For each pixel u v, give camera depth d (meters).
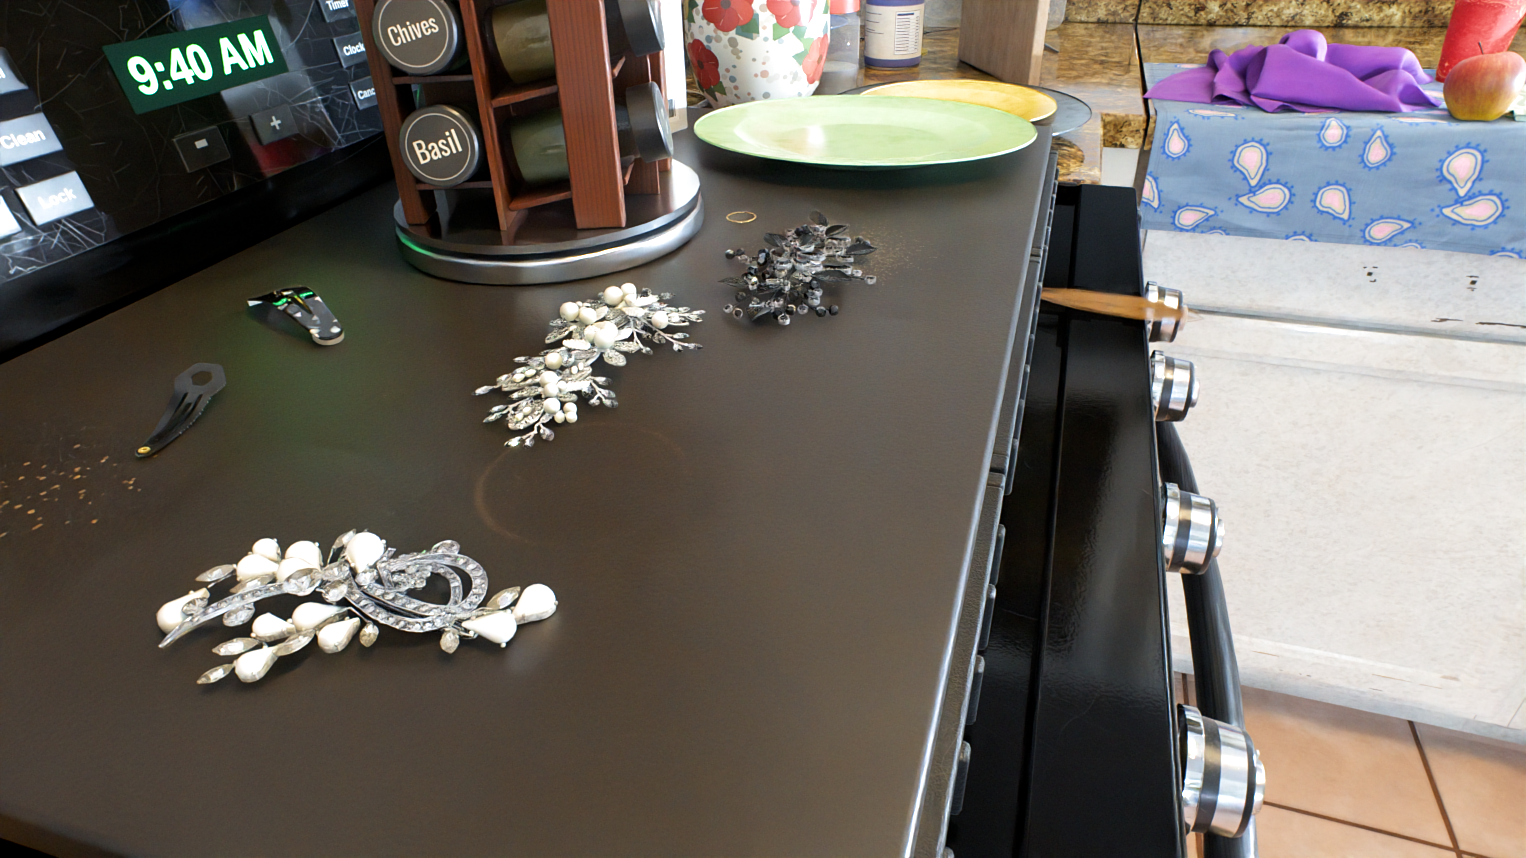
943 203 0.606
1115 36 1.370
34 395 0.421
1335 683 1.302
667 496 0.340
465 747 0.246
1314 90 0.953
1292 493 1.179
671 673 0.267
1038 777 0.288
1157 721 0.305
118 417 0.401
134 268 0.512
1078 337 0.541
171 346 0.460
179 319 0.487
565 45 0.461
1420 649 1.239
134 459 0.372
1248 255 1.037
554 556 0.313
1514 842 1.237
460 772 0.240
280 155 0.600
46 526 0.336
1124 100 1.032
